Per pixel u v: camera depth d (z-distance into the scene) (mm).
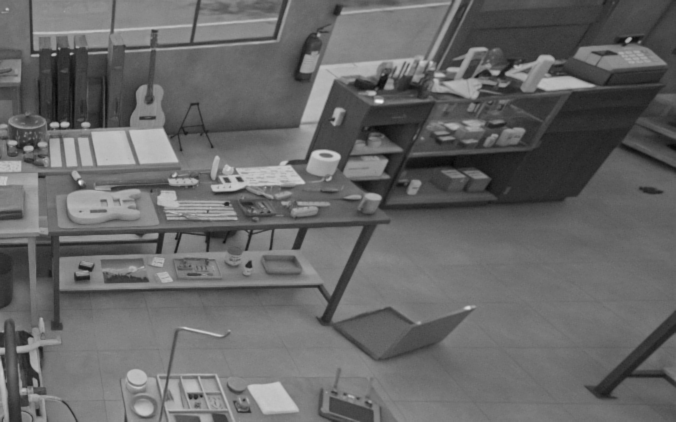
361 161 4331
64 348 3424
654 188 4669
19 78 4981
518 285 3818
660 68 3946
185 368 3270
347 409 2080
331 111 4480
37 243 4086
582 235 4240
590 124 4139
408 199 4543
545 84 4064
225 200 3218
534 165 4336
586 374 3221
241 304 3720
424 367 3263
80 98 5277
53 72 5538
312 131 5885
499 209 4551
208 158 5500
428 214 4531
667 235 4210
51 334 3528
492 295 3745
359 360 3307
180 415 2091
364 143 4281
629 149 5231
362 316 3592
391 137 4397
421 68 4250
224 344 3423
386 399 3083
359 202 3150
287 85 5684
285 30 5349
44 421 2921
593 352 3347
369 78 4407
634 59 3981
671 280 3827
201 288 3629
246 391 2199
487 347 3382
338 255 4133
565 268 3947
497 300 3705
